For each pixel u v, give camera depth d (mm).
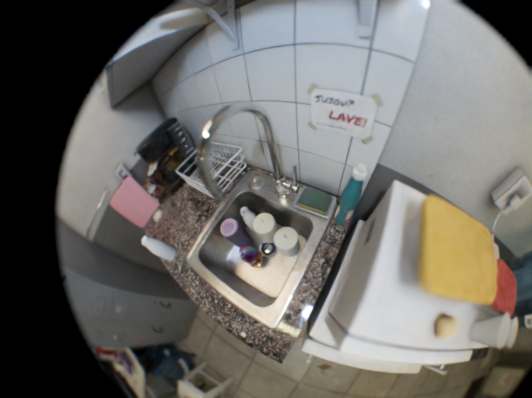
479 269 123
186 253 393
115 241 335
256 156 523
